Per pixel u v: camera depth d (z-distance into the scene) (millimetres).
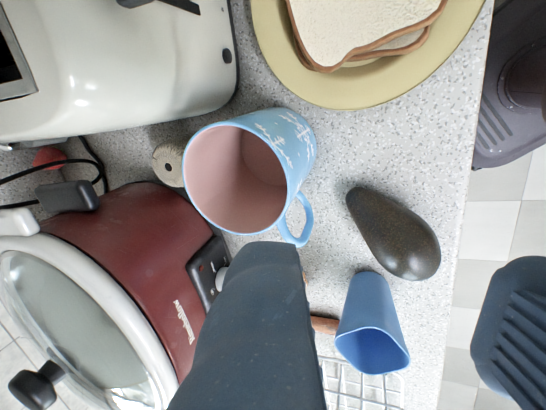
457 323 1346
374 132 259
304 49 214
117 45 140
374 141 263
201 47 205
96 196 260
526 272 73
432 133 243
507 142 792
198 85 210
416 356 365
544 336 64
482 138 807
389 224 242
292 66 243
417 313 334
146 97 167
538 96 607
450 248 284
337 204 306
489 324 80
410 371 381
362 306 270
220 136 240
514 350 72
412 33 197
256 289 50
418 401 402
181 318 272
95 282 209
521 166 972
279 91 273
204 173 236
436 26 199
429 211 274
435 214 274
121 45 142
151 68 162
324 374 413
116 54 140
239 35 262
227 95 265
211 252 317
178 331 267
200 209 220
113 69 141
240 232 216
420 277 236
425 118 240
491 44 712
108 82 141
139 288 237
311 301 386
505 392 77
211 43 217
